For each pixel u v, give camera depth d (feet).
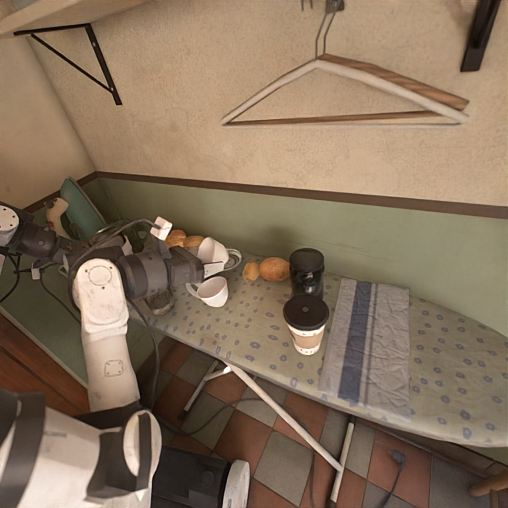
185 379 4.947
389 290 2.109
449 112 1.190
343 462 3.596
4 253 2.340
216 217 2.906
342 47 1.523
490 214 1.666
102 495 1.050
